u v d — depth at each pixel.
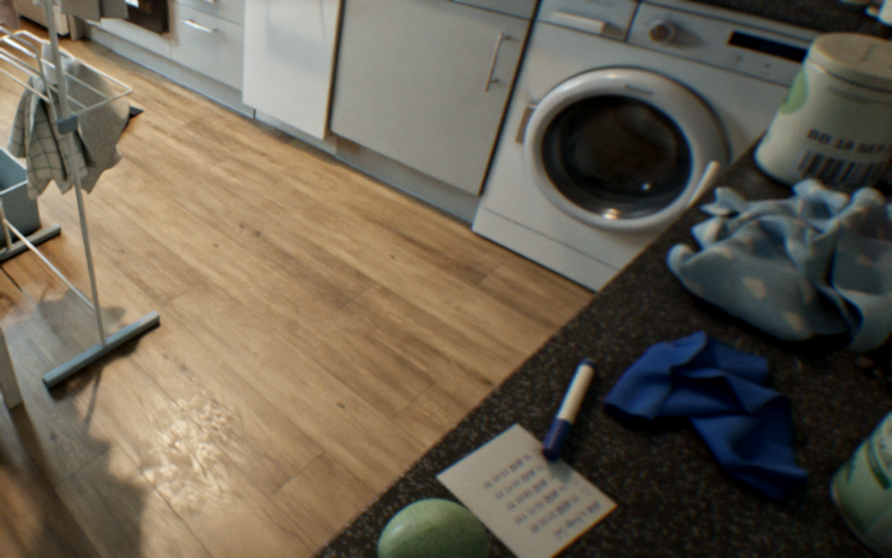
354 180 2.435
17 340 1.944
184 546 1.415
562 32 1.653
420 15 1.947
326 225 2.240
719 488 0.512
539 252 1.963
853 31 1.169
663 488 0.517
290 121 2.579
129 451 1.612
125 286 2.088
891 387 0.560
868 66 0.694
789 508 0.491
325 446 1.574
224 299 2.001
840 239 0.616
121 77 3.337
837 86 0.712
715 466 0.526
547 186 1.808
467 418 0.585
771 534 0.478
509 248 2.066
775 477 0.498
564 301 1.870
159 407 1.708
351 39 2.190
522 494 0.525
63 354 1.884
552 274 1.959
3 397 1.753
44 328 1.973
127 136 2.852
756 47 1.342
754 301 0.624
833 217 0.687
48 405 1.745
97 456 1.610
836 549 0.461
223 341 1.867
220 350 1.842
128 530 1.455
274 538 1.411
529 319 1.829
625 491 0.519
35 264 2.216
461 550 0.444
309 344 1.830
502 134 1.901
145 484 1.539
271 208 2.345
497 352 1.749
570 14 1.606
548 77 1.728
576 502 0.515
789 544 0.470
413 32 1.990
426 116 2.077
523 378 0.613
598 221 1.731
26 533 1.471
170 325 1.936
